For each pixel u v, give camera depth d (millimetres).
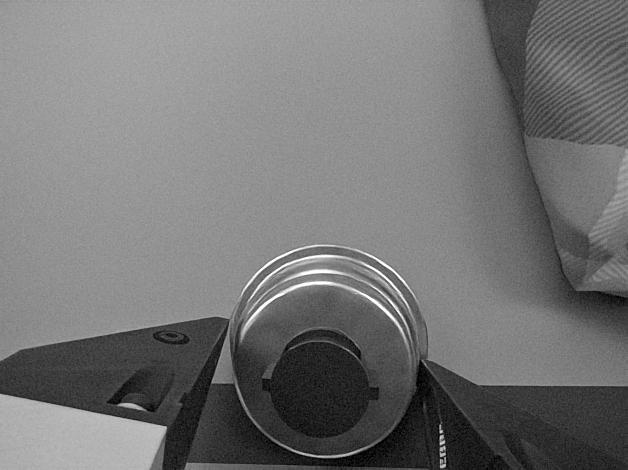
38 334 148
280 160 137
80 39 140
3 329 149
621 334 130
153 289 143
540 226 131
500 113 130
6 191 146
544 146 109
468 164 131
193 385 83
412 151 133
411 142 133
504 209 131
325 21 133
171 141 140
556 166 108
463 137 131
